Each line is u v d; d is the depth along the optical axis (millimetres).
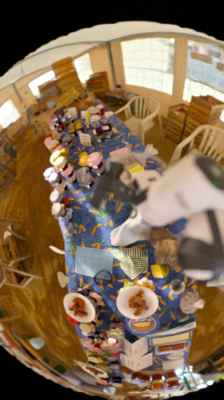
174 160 1265
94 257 724
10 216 1736
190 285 636
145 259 688
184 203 186
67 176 807
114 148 984
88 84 2204
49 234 1573
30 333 877
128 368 362
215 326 981
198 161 158
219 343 796
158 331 503
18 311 1063
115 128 1083
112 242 739
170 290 637
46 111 1614
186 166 166
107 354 289
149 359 417
